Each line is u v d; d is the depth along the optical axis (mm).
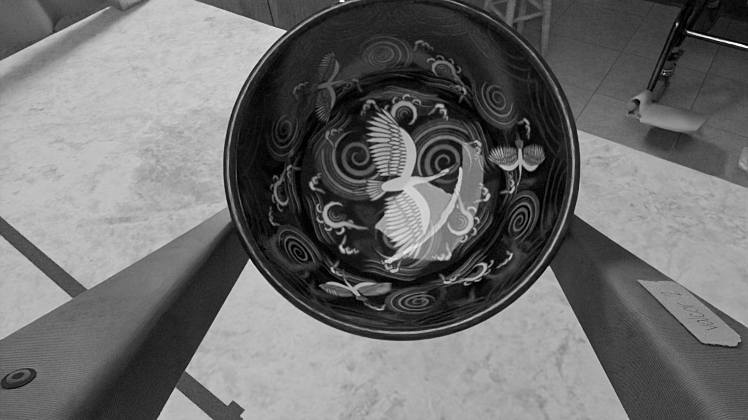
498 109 155
